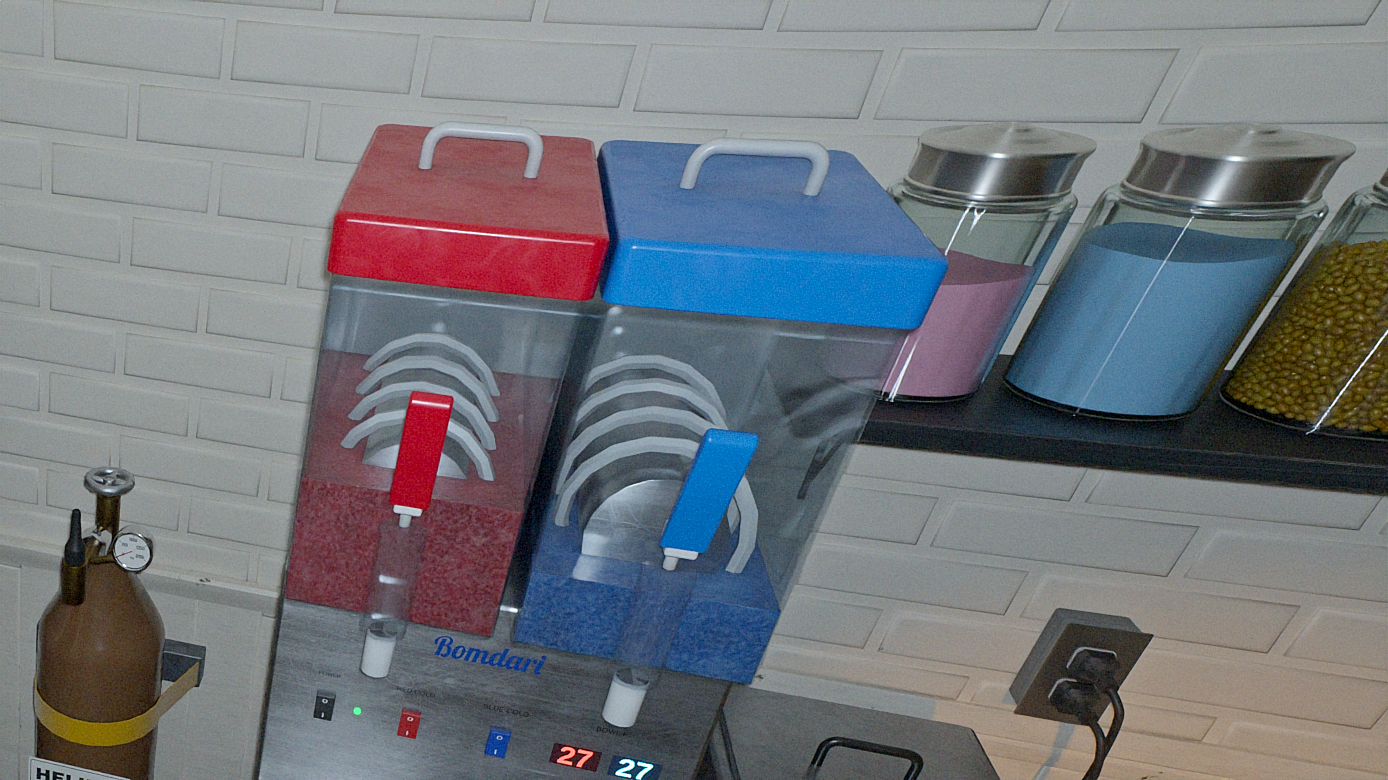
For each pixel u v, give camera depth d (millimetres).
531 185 1065
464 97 1353
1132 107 1232
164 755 1915
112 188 1501
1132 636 1412
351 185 1054
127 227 1522
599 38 1302
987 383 1277
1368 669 1424
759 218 987
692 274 937
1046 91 1239
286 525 1657
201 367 1580
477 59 1333
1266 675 1445
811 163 1037
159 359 1590
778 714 1412
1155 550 1408
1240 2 1185
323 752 1339
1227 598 1417
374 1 1332
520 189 1053
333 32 1356
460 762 1297
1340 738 1463
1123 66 1220
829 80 1270
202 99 1424
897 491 1441
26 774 2016
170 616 1782
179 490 1681
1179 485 1372
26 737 1976
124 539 1452
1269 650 1433
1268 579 1399
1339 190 1233
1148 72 1218
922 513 1443
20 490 1748
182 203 1487
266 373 1559
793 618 1537
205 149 1453
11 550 1781
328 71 1375
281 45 1375
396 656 1254
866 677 1552
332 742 1329
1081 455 1175
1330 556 1375
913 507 1442
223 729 1857
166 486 1683
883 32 1248
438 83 1352
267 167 1444
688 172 1057
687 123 1318
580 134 1342
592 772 1260
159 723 1886
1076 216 1283
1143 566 1418
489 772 1293
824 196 1041
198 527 1696
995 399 1243
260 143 1430
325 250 1466
